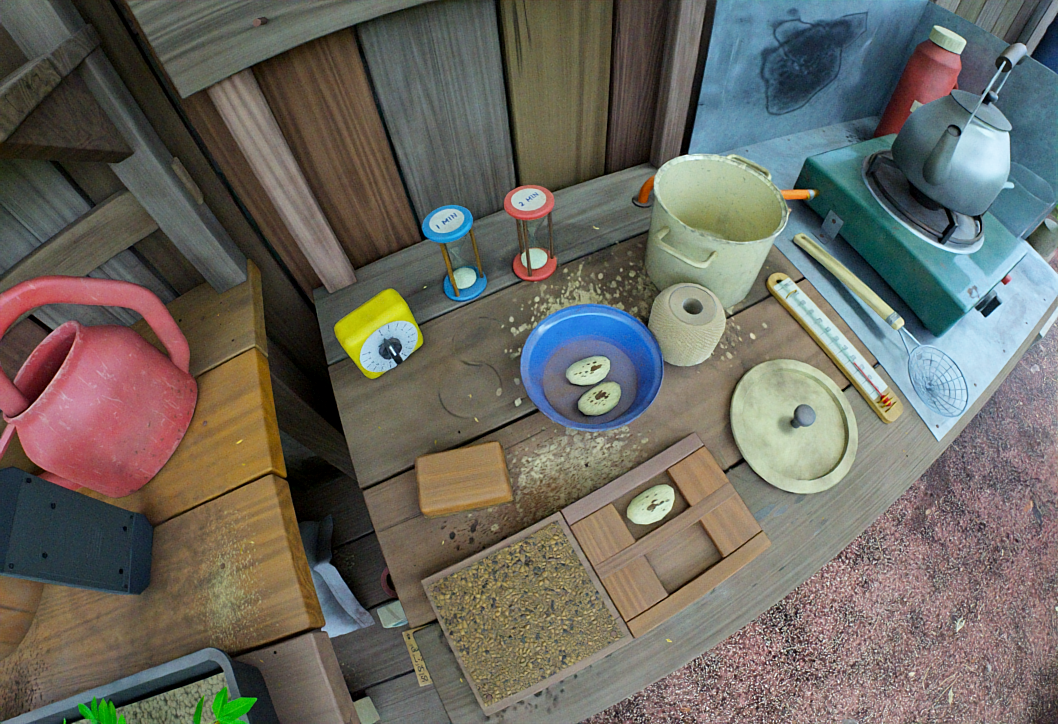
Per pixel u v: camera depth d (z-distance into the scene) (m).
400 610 0.680
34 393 0.271
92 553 0.246
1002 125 0.352
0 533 0.170
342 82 0.410
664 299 0.457
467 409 0.488
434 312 0.558
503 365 0.513
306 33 0.304
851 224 0.547
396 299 0.465
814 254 0.560
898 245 0.484
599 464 0.449
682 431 0.460
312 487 1.108
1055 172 0.481
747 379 0.473
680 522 0.392
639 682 0.339
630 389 0.484
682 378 0.492
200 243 0.406
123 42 0.255
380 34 0.386
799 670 0.851
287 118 0.410
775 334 0.514
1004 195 0.599
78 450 0.269
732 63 0.547
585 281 0.569
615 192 0.657
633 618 0.352
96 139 0.236
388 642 0.728
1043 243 0.938
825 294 0.540
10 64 0.202
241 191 0.446
